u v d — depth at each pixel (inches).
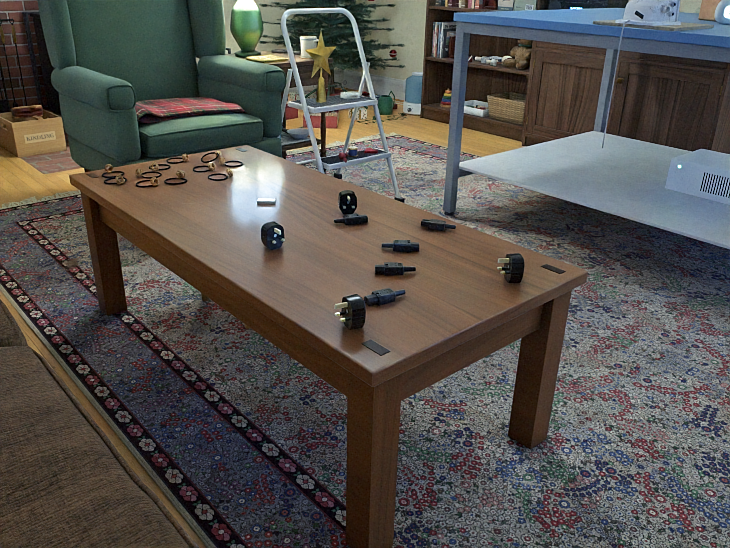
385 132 180.29
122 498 31.31
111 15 111.55
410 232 62.96
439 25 187.02
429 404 67.86
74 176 77.11
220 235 61.24
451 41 187.64
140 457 59.57
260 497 55.42
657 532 52.71
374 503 47.35
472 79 195.61
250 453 60.41
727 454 61.53
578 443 62.63
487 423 65.17
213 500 54.97
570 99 156.26
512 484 57.43
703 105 133.96
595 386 71.39
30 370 40.71
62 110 108.98
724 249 107.97
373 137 174.03
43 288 89.86
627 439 63.31
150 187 73.89
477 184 137.68
